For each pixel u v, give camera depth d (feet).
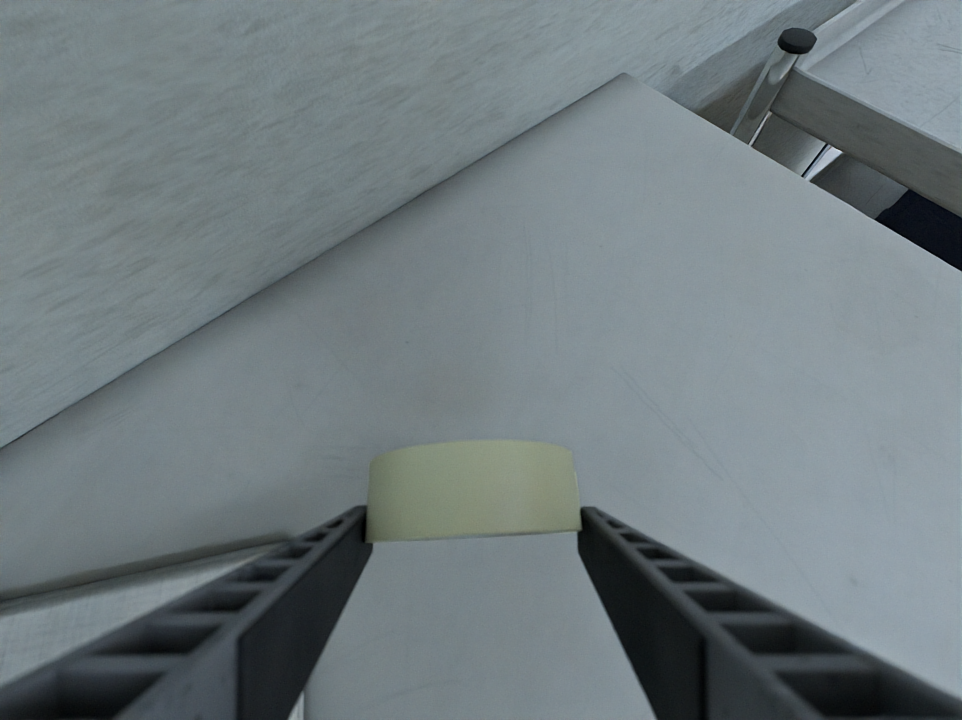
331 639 0.546
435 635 0.544
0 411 0.640
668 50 1.095
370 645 0.542
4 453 0.671
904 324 0.709
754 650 0.177
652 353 0.704
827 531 0.579
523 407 0.672
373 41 0.614
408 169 0.819
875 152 0.905
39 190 0.492
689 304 0.742
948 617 0.532
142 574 0.582
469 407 0.675
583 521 0.357
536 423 0.660
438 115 0.777
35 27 0.407
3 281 0.530
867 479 0.606
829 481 0.607
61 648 0.533
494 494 0.290
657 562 0.245
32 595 0.576
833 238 0.791
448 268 0.795
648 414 0.659
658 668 0.208
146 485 0.641
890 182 2.514
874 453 0.621
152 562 0.594
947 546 0.566
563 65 0.892
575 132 0.944
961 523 0.577
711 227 0.814
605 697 0.510
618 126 0.947
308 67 0.583
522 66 0.823
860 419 0.643
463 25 0.686
